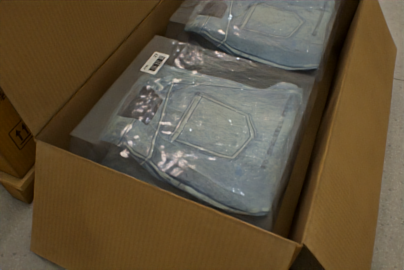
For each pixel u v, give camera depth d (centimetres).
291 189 70.0
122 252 52.5
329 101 73.6
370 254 56.2
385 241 63.4
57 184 53.8
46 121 54.5
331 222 47.5
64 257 57.5
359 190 56.7
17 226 66.9
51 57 51.9
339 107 55.7
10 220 67.7
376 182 63.3
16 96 47.8
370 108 67.2
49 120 55.1
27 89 49.3
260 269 44.5
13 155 59.6
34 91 50.6
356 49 66.1
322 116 79.4
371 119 66.7
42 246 58.8
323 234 45.2
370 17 76.2
